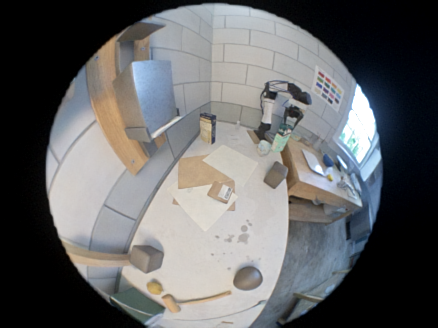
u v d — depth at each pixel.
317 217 0.790
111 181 0.195
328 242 0.551
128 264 0.158
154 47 0.090
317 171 0.402
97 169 0.138
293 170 0.462
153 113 0.154
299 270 0.477
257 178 0.507
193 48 0.232
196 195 0.434
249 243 0.307
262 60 0.340
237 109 0.784
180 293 0.150
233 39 0.235
